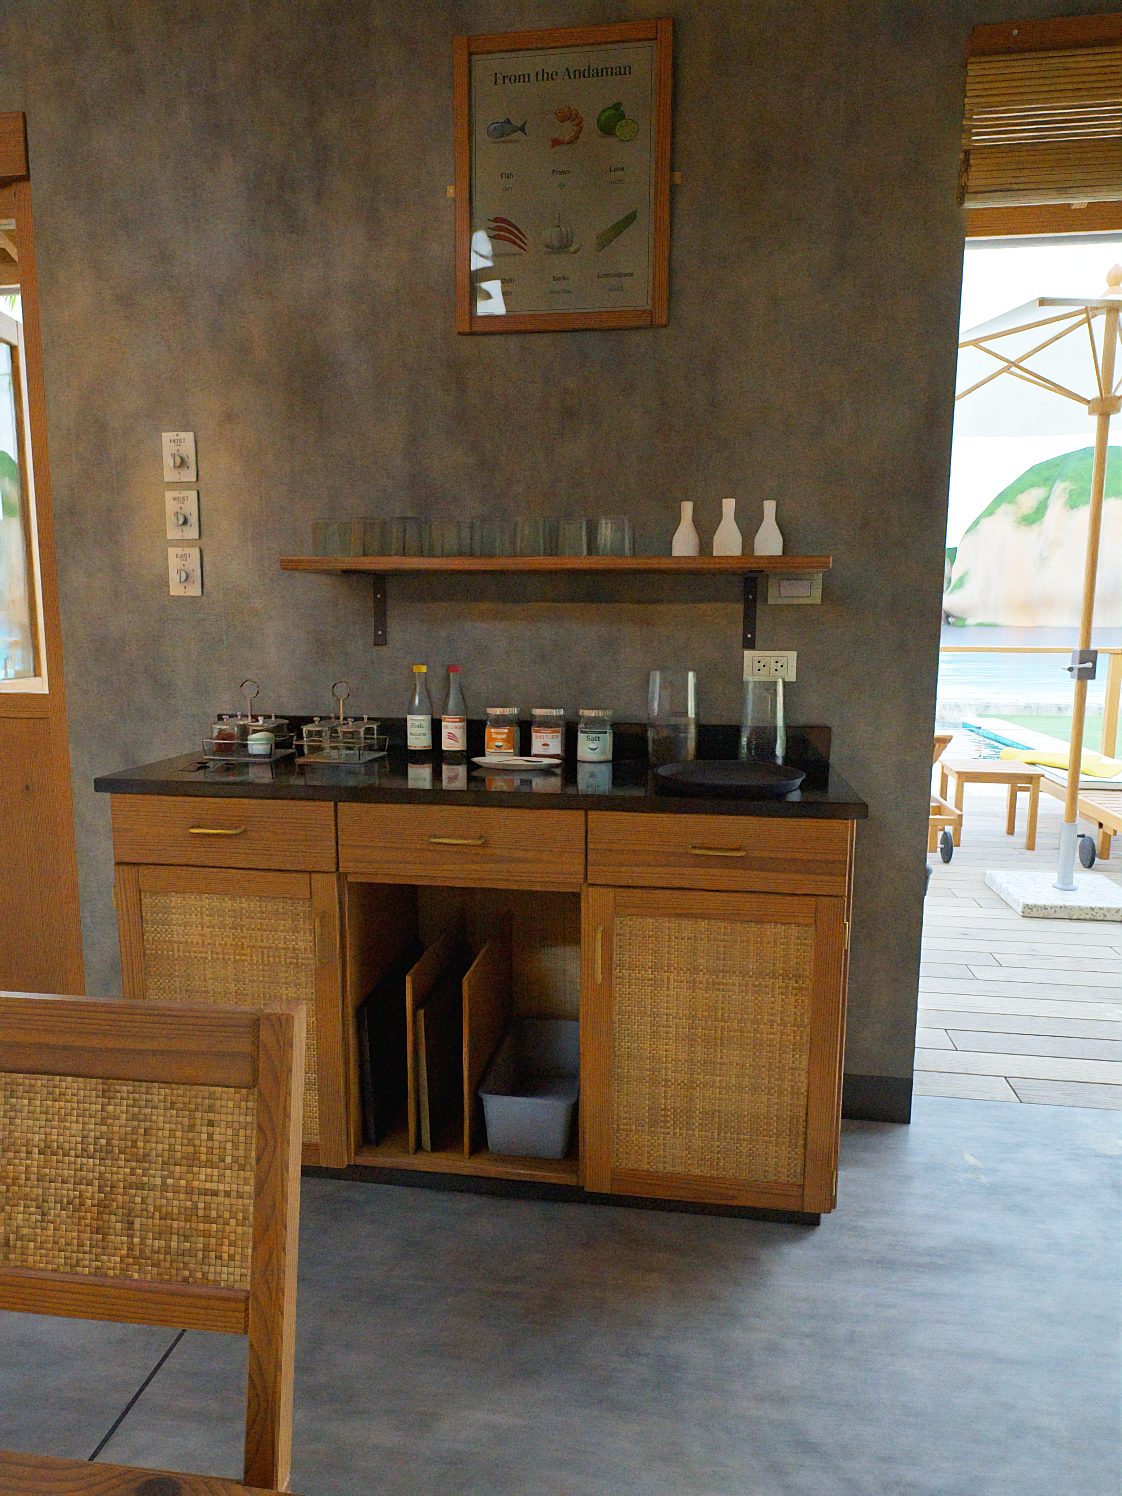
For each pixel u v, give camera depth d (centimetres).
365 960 201.8
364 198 219.0
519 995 239.5
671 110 205.1
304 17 215.4
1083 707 398.7
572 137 209.8
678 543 207.2
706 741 222.9
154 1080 86.6
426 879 186.9
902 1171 210.8
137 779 190.2
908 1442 141.4
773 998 178.5
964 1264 180.5
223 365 229.4
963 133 195.1
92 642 244.5
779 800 172.0
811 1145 180.8
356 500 229.2
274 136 220.1
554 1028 231.8
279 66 217.7
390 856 185.2
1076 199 190.8
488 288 217.0
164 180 225.2
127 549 239.6
